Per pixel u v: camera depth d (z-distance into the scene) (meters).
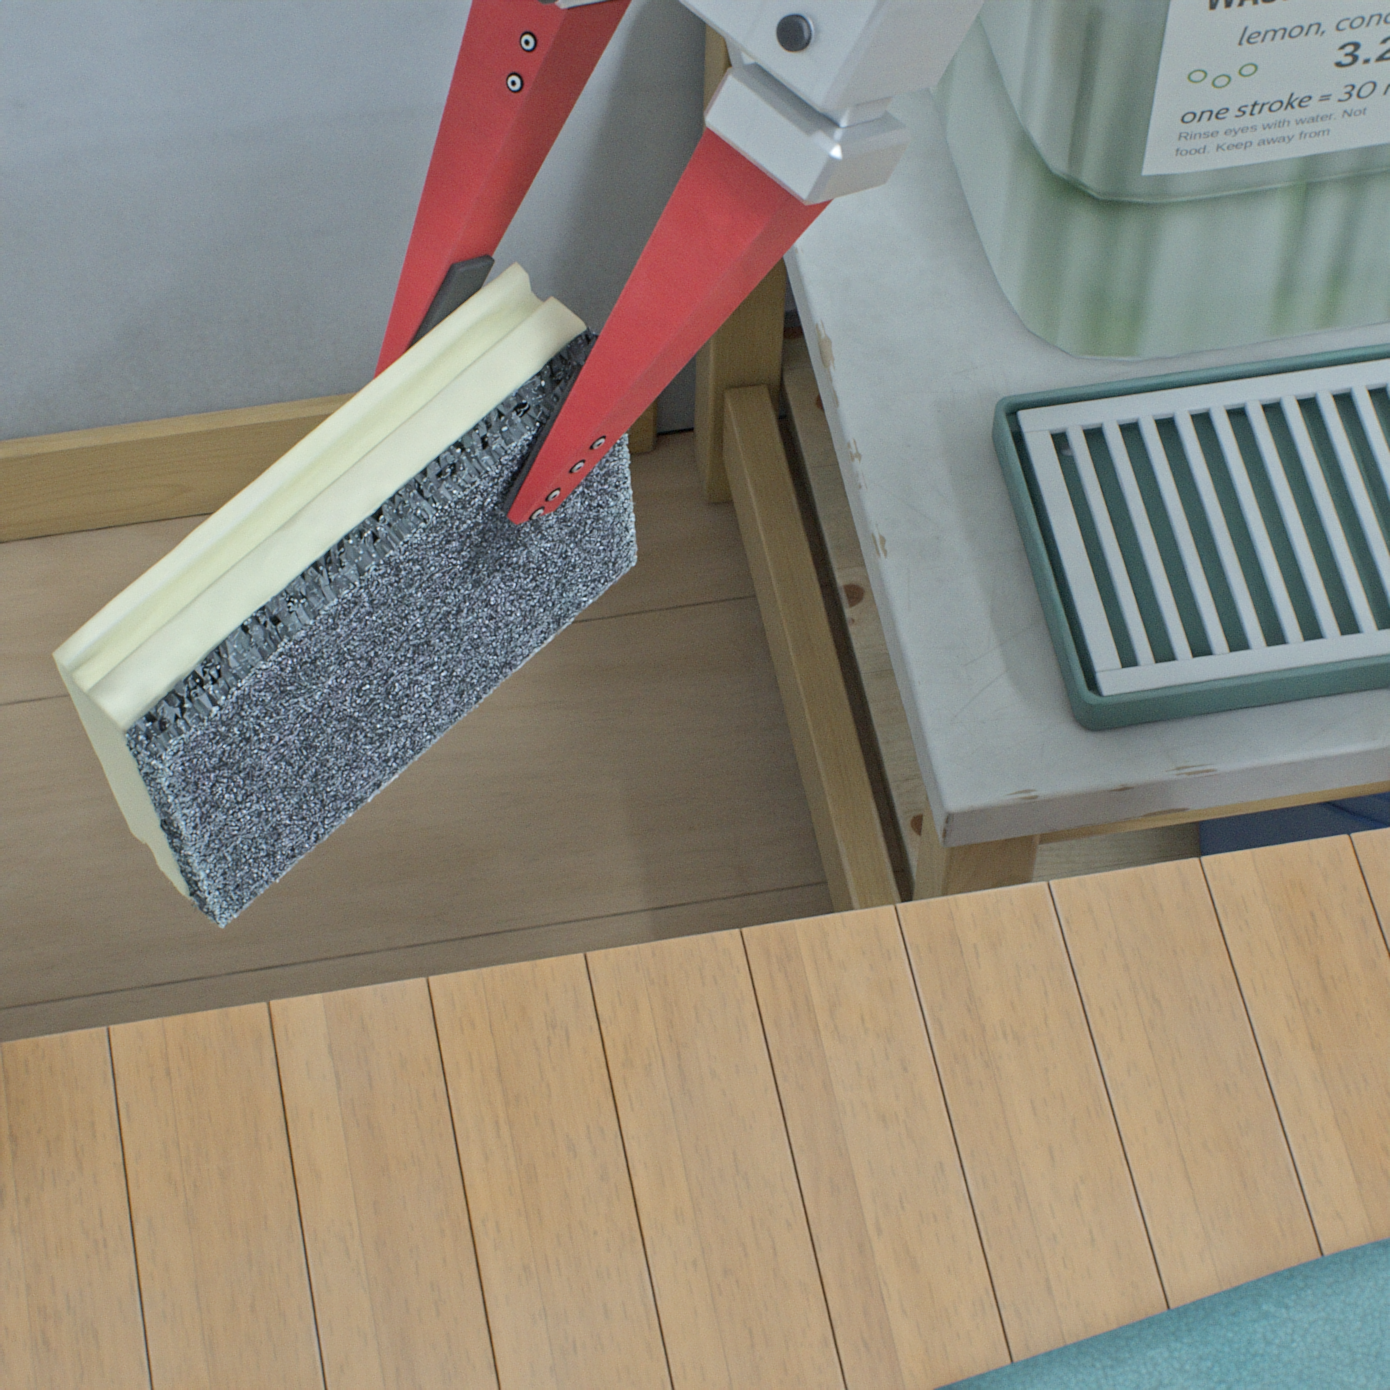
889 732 2.008
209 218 2.027
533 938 2.057
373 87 1.970
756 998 1.073
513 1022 1.067
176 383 2.129
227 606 0.675
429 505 0.683
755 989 1.074
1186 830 1.978
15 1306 1.016
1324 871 1.098
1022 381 1.685
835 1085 1.057
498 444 0.687
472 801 2.105
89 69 1.922
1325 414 1.654
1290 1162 1.046
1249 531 1.621
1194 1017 1.071
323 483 0.691
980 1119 1.052
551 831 2.095
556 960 1.078
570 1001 1.071
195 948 2.050
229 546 0.685
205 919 2.061
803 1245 1.030
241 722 0.684
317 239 2.055
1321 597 1.600
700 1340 1.014
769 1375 1.009
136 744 0.678
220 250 2.048
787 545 2.075
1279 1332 1.013
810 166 0.636
